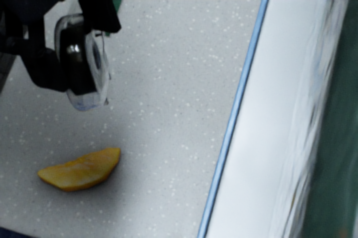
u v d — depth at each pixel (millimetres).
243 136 291
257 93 299
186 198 832
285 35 311
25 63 540
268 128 292
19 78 906
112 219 824
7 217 828
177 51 917
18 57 919
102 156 842
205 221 276
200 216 823
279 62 305
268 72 303
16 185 845
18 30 530
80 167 836
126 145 863
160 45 922
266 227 274
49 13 947
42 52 527
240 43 920
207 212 277
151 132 870
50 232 819
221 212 277
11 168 854
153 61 912
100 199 835
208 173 845
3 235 817
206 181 841
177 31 930
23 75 908
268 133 291
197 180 842
